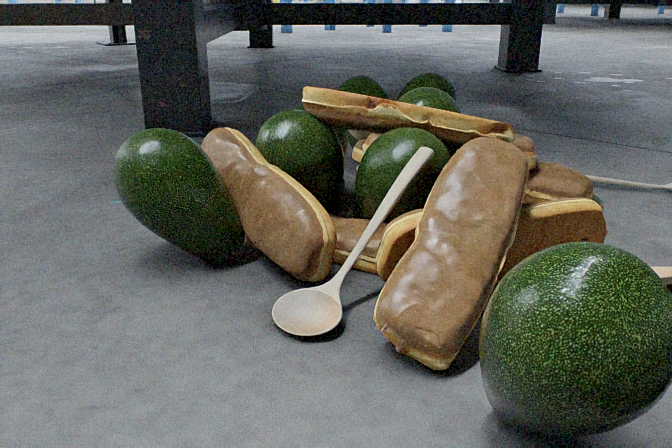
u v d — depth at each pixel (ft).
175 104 2.792
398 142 1.466
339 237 1.508
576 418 0.714
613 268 0.700
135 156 1.396
